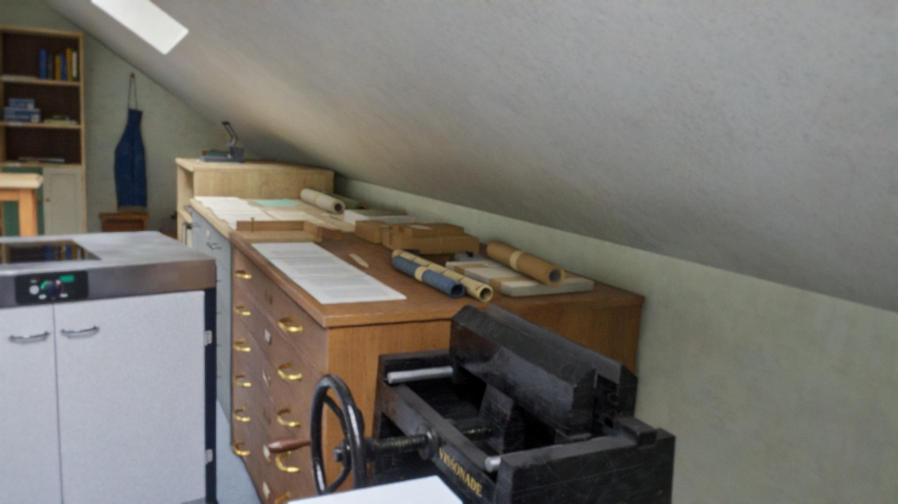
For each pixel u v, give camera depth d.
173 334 1.985
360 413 1.174
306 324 1.739
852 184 1.040
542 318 1.824
